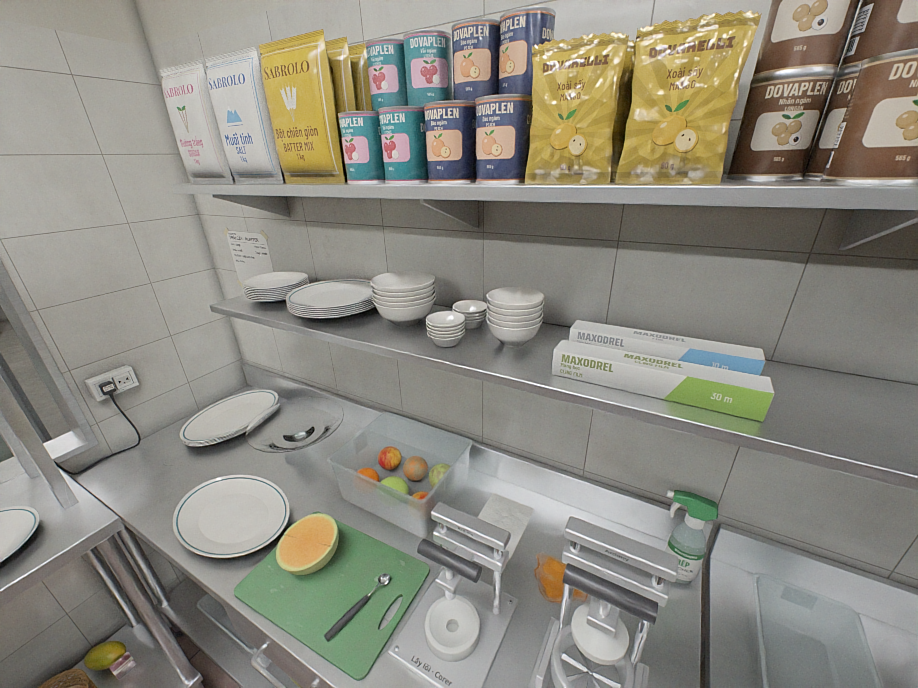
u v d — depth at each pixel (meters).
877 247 0.609
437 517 0.782
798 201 0.427
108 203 1.228
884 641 0.775
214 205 1.391
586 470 1.048
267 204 1.151
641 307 0.816
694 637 0.791
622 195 0.507
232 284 1.531
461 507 1.103
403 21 0.826
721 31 0.422
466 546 0.777
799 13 0.444
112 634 1.485
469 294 1.011
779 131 0.488
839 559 0.819
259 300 1.096
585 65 0.490
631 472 0.982
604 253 0.810
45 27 1.045
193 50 1.150
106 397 1.294
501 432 1.144
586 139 0.519
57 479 1.018
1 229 1.048
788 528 0.846
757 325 0.728
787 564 0.857
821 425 0.562
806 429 0.555
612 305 0.844
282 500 1.117
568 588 0.686
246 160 0.849
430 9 0.791
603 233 0.796
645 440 0.929
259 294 1.102
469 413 1.177
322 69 0.685
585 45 0.489
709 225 0.704
